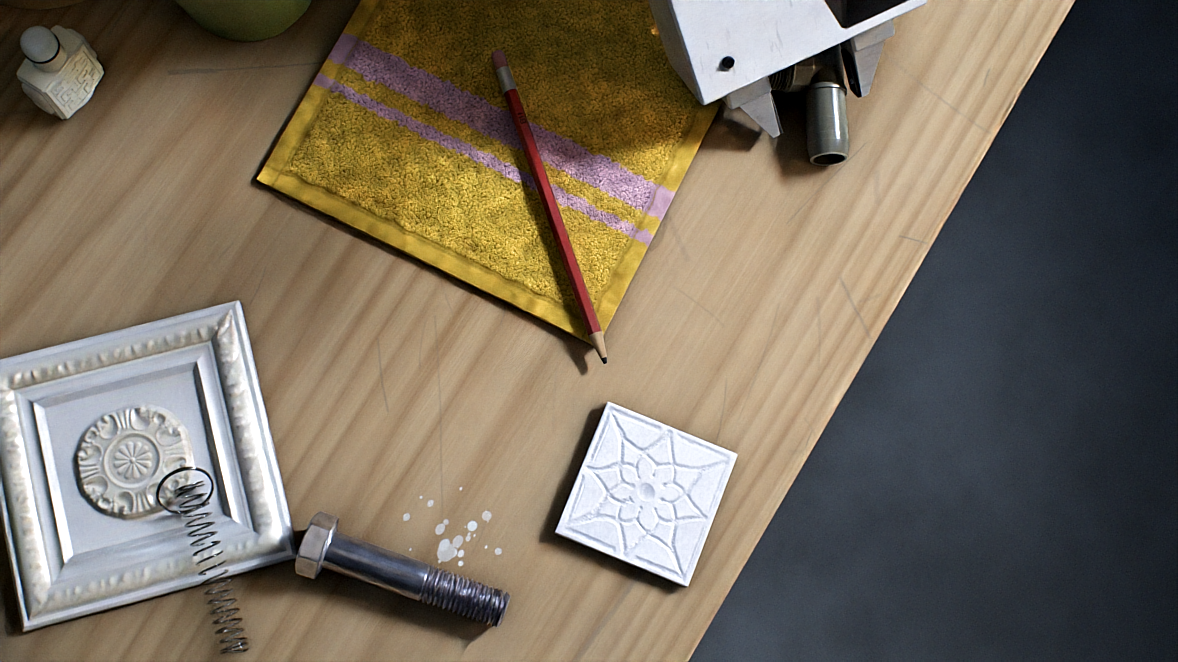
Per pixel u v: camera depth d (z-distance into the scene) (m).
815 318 0.721
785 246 0.729
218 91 0.730
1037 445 1.637
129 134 0.722
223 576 0.671
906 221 0.735
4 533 0.669
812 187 0.737
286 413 0.695
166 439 0.682
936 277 1.675
